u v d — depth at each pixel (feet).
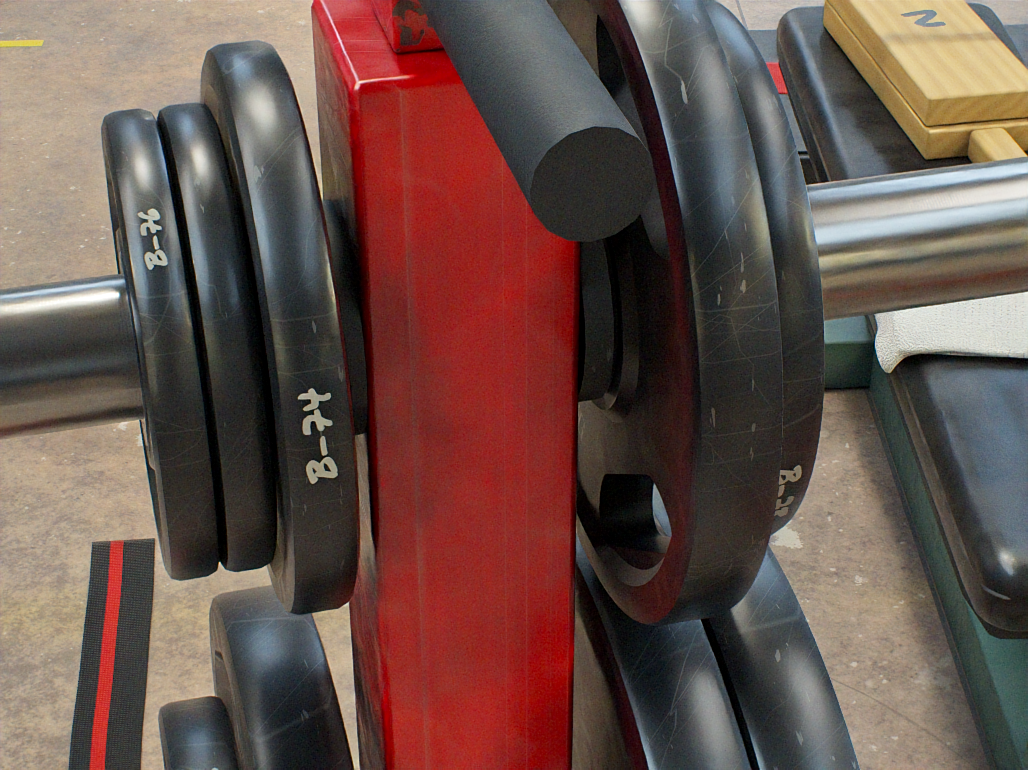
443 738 2.524
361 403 2.209
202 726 2.730
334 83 2.107
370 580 2.409
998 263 2.387
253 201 1.988
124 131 2.118
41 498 8.303
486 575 2.397
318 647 2.635
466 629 2.435
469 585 2.399
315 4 2.188
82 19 12.318
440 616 2.414
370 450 2.263
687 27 2.050
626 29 2.058
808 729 2.458
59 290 2.193
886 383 8.558
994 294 2.437
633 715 2.452
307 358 1.972
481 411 2.264
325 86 2.178
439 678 2.467
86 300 2.180
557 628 2.471
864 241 2.340
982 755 7.045
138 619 7.657
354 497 2.041
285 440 1.991
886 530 8.100
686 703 2.461
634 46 2.041
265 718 2.520
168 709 2.814
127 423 8.747
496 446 2.296
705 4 2.246
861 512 8.199
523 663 2.489
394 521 2.318
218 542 2.136
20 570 7.916
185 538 2.101
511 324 2.211
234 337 2.015
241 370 2.019
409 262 2.135
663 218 2.142
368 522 2.350
